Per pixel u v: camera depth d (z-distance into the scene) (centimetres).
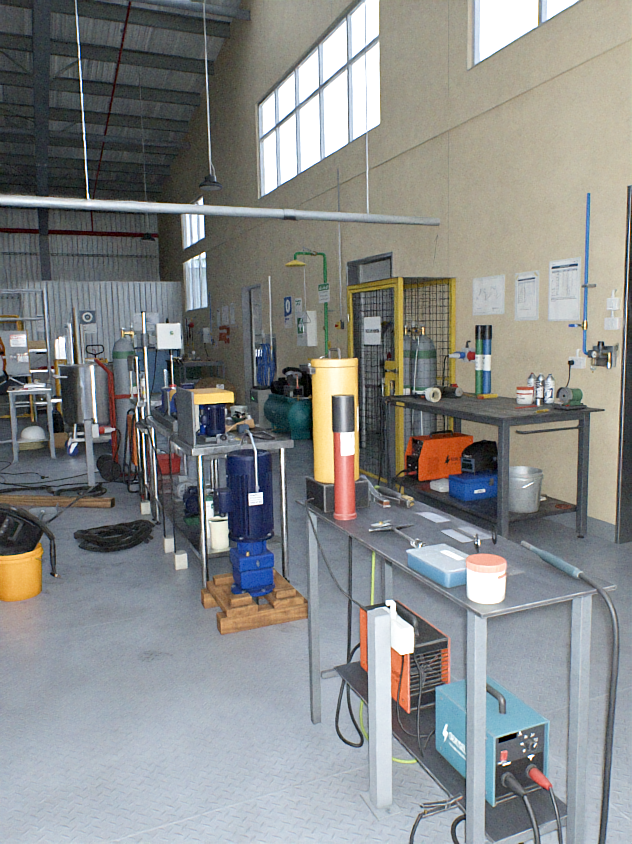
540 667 277.4
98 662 289.5
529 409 439.2
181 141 1422.6
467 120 543.2
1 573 355.5
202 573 358.2
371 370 941.8
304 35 836.7
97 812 198.2
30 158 1516.9
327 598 353.9
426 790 204.7
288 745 228.5
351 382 216.9
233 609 313.9
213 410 359.7
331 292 815.4
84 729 240.3
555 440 478.3
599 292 432.1
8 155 1499.9
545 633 308.1
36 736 236.7
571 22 438.0
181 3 973.6
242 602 317.9
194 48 1168.9
